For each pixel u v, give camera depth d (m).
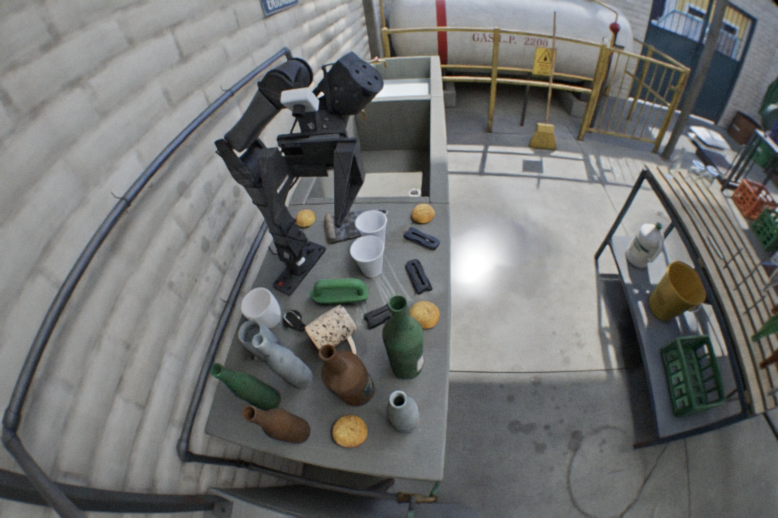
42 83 0.215
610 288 1.579
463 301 1.680
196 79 0.557
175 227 0.572
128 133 0.412
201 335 0.669
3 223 0.205
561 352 1.413
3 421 0.161
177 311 0.585
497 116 2.927
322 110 0.391
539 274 1.715
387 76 2.252
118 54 0.339
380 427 0.608
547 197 2.101
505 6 2.086
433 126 1.317
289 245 0.753
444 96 3.016
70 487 0.228
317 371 0.702
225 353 0.756
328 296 0.785
